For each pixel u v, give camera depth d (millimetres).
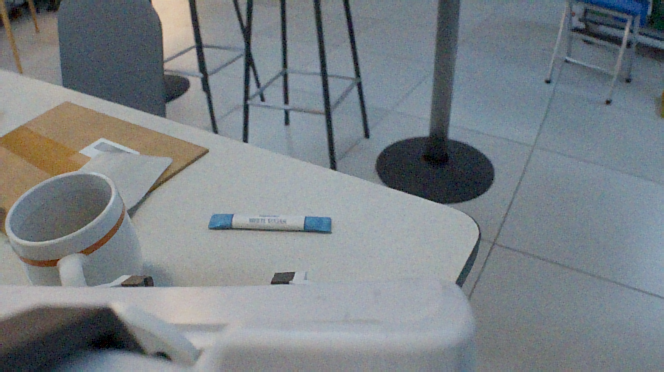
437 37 1490
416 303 139
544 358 1081
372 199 429
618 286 1245
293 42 3034
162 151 507
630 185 1641
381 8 3658
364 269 359
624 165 1753
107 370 62
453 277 347
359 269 359
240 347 99
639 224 1457
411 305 139
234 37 3191
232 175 470
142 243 391
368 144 1946
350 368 98
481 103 2224
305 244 384
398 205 420
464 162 1766
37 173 484
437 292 140
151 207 432
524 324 1174
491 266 1356
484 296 1265
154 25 852
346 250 377
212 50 2994
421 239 383
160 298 157
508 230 1480
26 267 270
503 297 1256
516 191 1648
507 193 1640
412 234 388
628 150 1845
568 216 1518
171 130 553
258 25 3395
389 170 1753
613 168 1739
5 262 373
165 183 463
